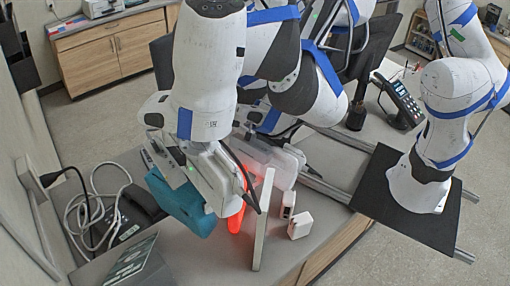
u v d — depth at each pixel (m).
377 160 0.830
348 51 0.502
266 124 0.607
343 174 0.822
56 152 2.189
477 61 0.478
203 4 0.298
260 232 0.504
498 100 0.471
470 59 0.483
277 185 0.639
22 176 0.564
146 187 0.960
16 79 1.101
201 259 0.625
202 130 0.381
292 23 0.398
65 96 2.949
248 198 0.380
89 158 2.298
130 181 0.963
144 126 2.612
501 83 0.468
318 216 0.718
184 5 0.304
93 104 2.842
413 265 1.750
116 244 0.731
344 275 1.709
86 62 2.676
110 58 2.834
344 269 1.738
